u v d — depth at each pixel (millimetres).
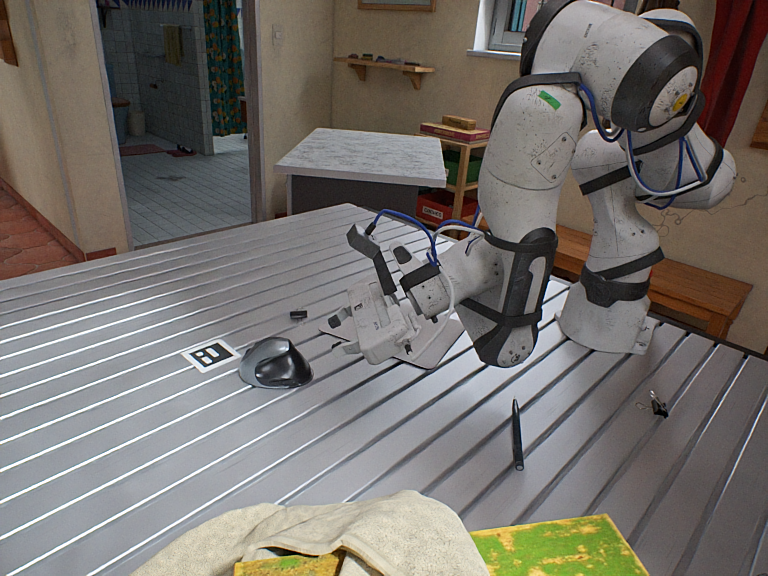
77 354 844
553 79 591
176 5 4939
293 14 3170
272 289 1100
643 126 576
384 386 825
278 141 3426
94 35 2475
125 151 5260
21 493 598
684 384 910
